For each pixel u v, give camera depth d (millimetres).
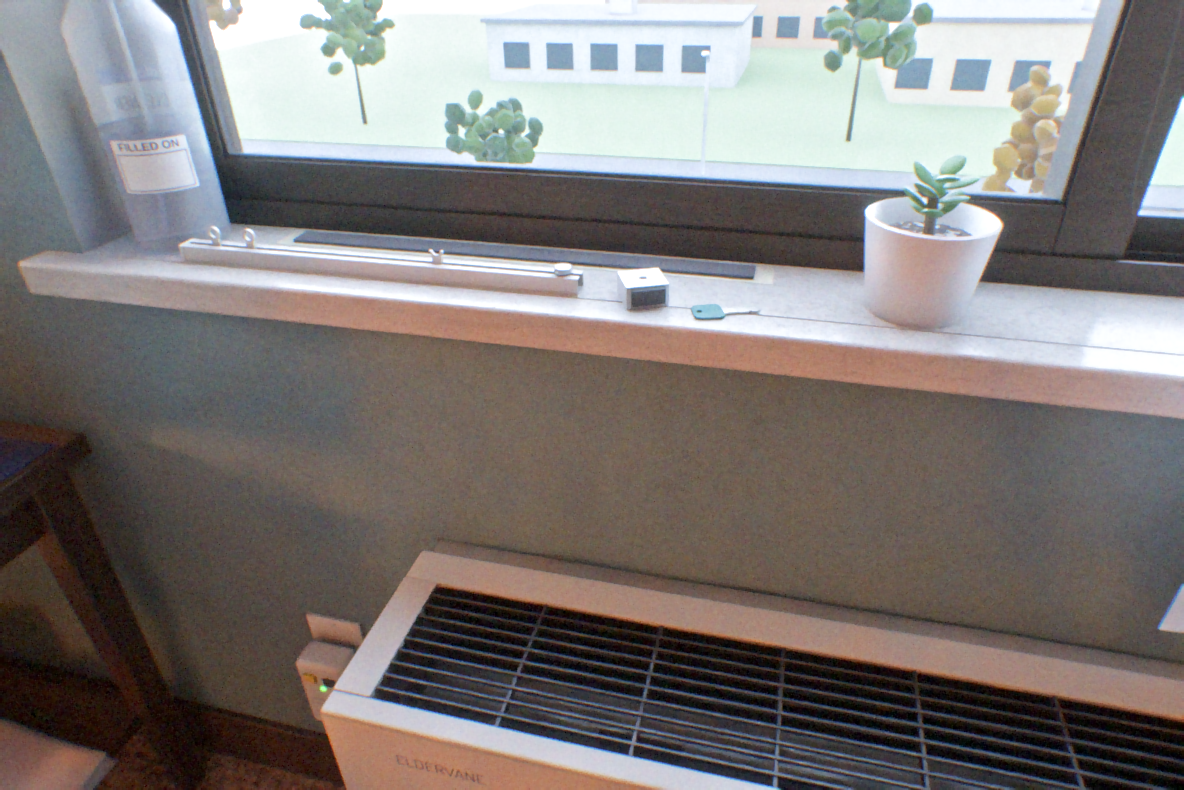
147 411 787
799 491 636
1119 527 580
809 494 635
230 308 640
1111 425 539
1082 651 644
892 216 561
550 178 659
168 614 984
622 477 675
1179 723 697
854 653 630
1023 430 558
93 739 956
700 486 659
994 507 598
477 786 593
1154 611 611
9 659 1157
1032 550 610
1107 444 547
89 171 691
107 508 895
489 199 683
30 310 752
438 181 686
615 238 667
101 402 798
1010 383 505
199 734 1113
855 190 605
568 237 677
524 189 670
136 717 982
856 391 575
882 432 588
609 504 696
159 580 947
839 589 681
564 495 703
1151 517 569
